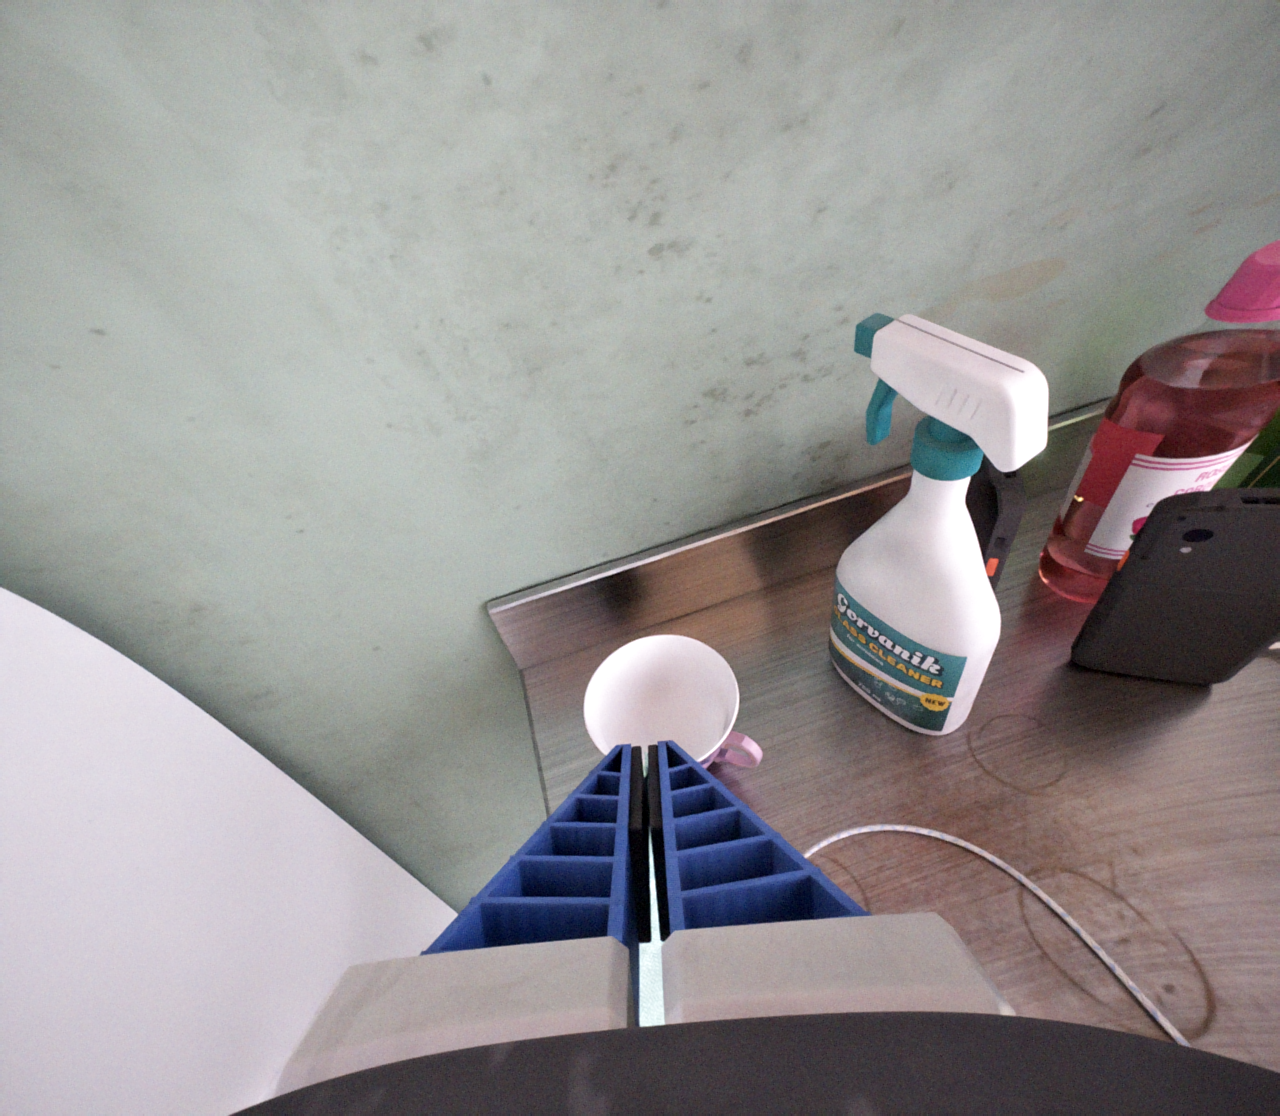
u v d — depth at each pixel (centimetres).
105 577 40.2
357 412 37.3
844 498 51.8
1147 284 48.0
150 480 36.8
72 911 34.1
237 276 31.5
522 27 28.6
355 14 27.4
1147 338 51.5
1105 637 44.6
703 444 45.9
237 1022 41.4
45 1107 33.1
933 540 35.6
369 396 36.9
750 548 52.7
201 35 27.1
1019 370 28.2
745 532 51.2
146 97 27.8
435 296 34.3
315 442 37.8
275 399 35.6
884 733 46.5
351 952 53.8
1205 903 38.4
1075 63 36.8
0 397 33.1
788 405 45.7
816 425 47.7
